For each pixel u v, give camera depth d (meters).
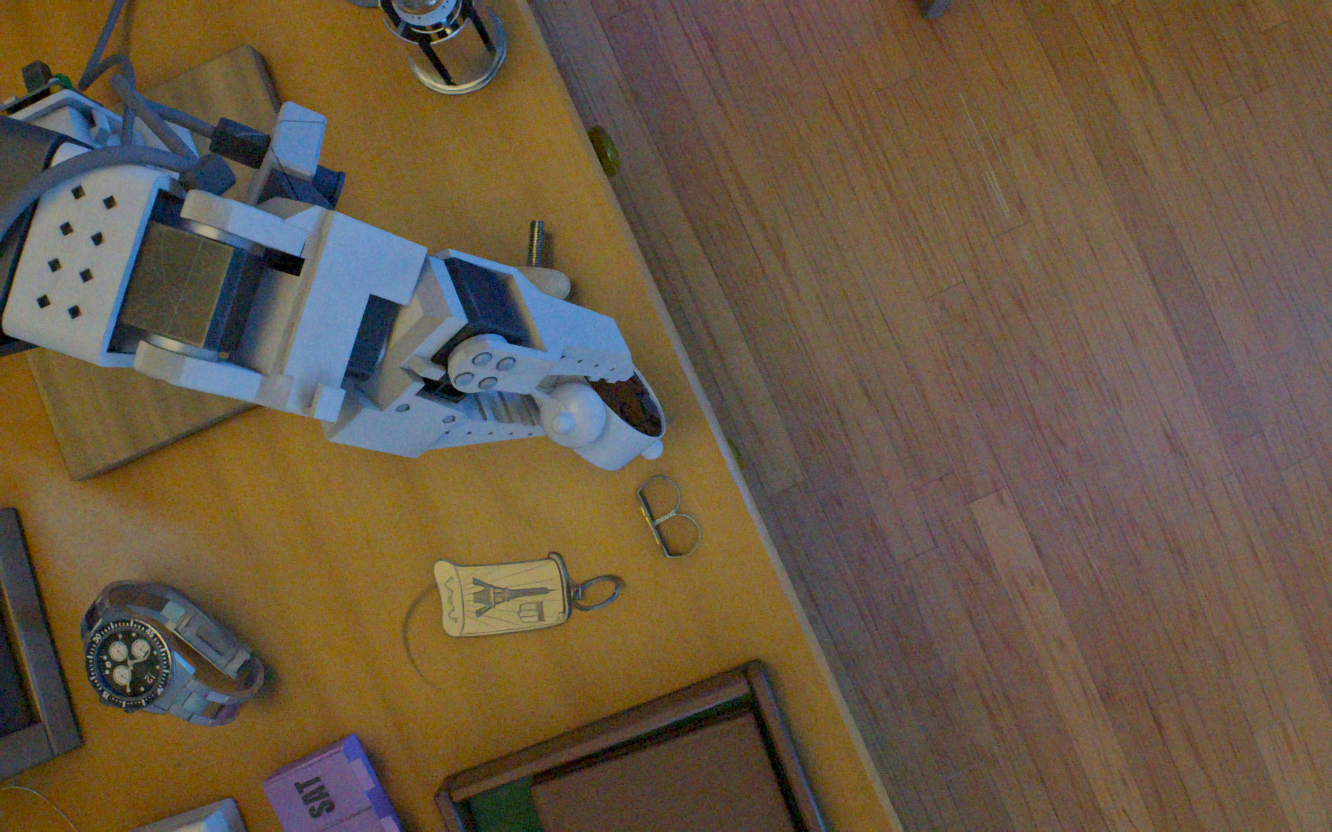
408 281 0.325
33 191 0.259
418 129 0.536
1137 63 1.365
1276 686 1.346
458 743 0.529
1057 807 1.342
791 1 1.366
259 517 0.532
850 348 1.355
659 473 0.533
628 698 0.530
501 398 0.401
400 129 0.536
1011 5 1.366
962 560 1.349
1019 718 1.345
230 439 0.533
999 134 1.362
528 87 0.537
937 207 1.360
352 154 0.536
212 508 0.532
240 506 0.532
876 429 1.353
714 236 1.358
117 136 0.494
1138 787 1.343
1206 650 1.347
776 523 1.350
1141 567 1.350
